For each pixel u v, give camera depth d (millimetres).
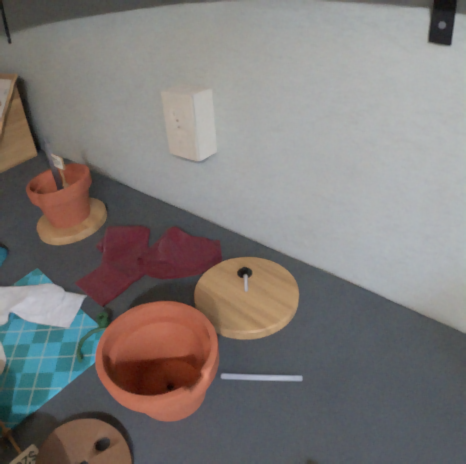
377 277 540
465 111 340
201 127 570
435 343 448
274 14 420
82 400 411
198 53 532
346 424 374
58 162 619
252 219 658
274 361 451
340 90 425
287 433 372
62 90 866
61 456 336
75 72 783
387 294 544
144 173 810
